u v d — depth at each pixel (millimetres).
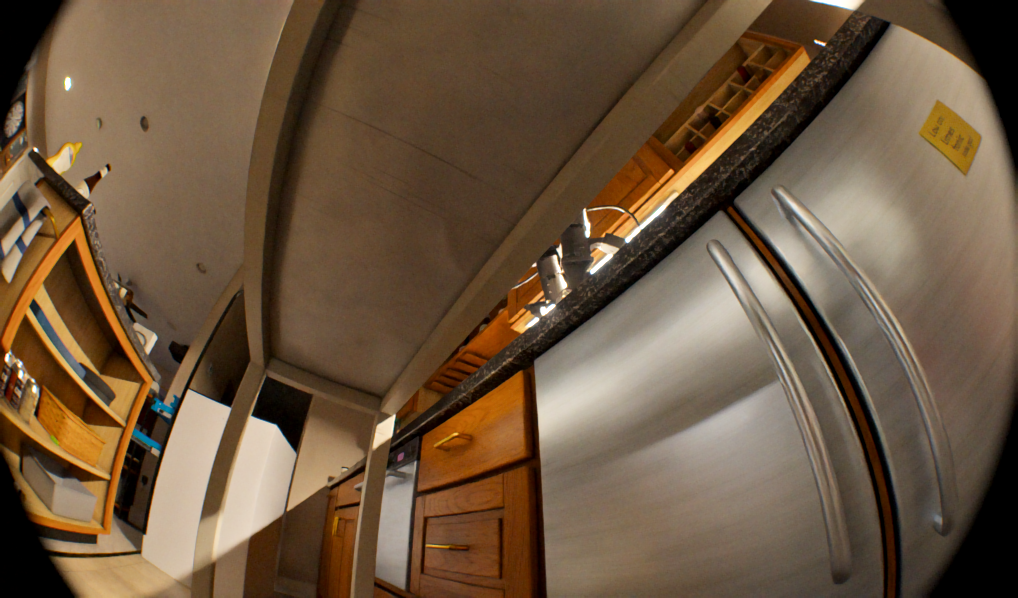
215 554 252
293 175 286
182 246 2205
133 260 2259
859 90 161
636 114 224
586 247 627
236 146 1649
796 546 119
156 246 2164
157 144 1446
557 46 214
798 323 208
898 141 121
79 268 363
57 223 193
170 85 1162
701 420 258
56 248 190
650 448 291
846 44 149
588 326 461
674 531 219
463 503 510
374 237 348
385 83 232
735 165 300
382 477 516
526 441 461
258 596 755
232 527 819
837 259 159
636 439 311
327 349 505
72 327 390
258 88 1402
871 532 68
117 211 1754
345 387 590
